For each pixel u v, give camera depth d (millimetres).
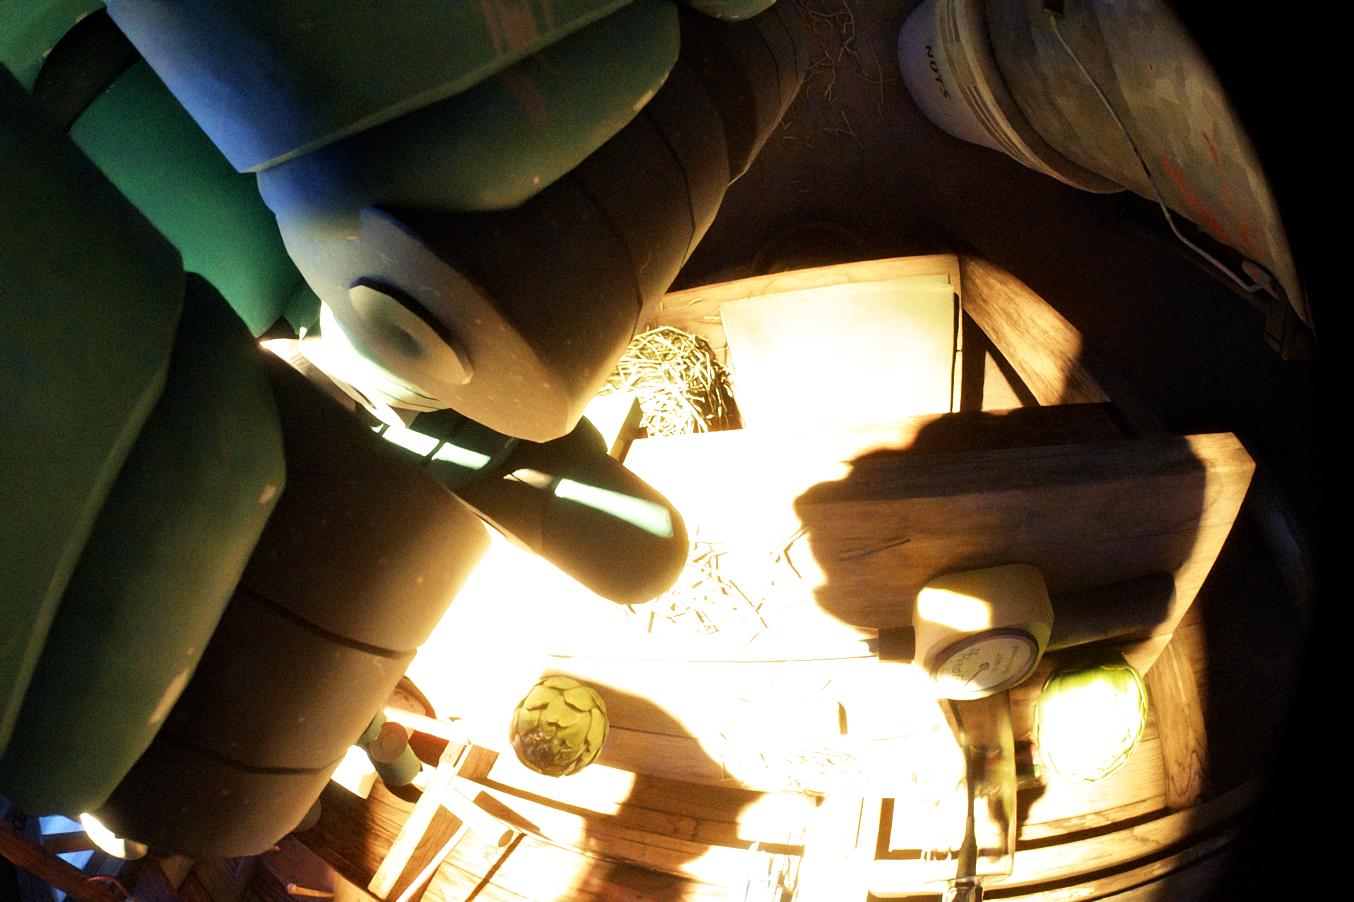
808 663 310
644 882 527
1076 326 500
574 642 417
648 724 473
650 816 614
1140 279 344
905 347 568
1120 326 426
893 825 425
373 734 281
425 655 594
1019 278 536
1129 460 122
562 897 548
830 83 525
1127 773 214
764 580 276
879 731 327
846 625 271
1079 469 143
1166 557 111
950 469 196
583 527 106
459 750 737
